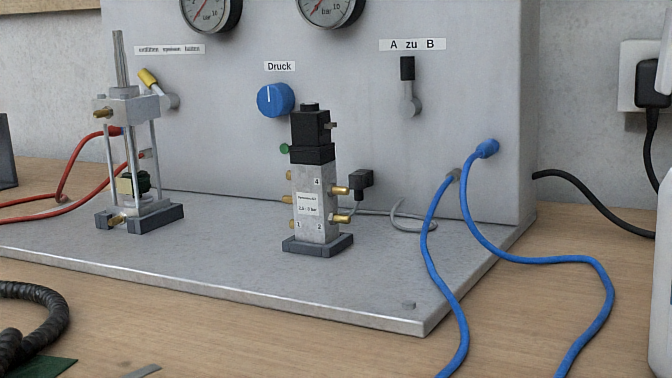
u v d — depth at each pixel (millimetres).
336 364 461
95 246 688
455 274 570
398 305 517
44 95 1227
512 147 663
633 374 430
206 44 809
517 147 661
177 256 647
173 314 552
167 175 888
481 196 689
